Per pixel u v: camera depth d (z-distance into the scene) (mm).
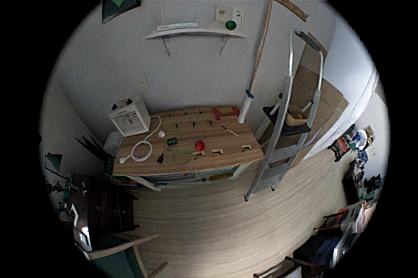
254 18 320
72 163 302
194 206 935
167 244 604
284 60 576
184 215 857
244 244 665
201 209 921
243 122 749
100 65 292
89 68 241
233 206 961
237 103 904
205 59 548
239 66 620
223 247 649
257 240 684
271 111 576
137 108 462
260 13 281
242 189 1091
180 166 502
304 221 727
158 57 457
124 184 658
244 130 701
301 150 845
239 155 572
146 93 629
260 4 219
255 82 746
